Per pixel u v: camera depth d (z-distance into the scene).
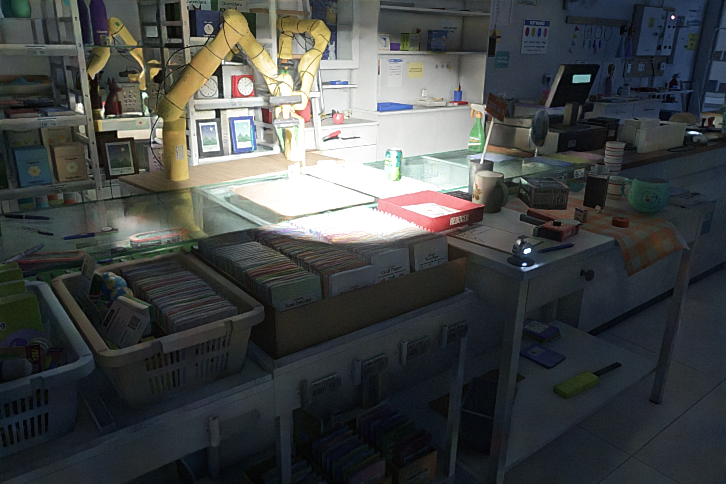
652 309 3.160
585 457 2.008
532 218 1.721
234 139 2.929
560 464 1.971
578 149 2.677
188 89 2.206
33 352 0.935
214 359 1.128
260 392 1.160
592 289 2.616
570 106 2.663
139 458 1.027
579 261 1.586
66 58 2.536
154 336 1.174
